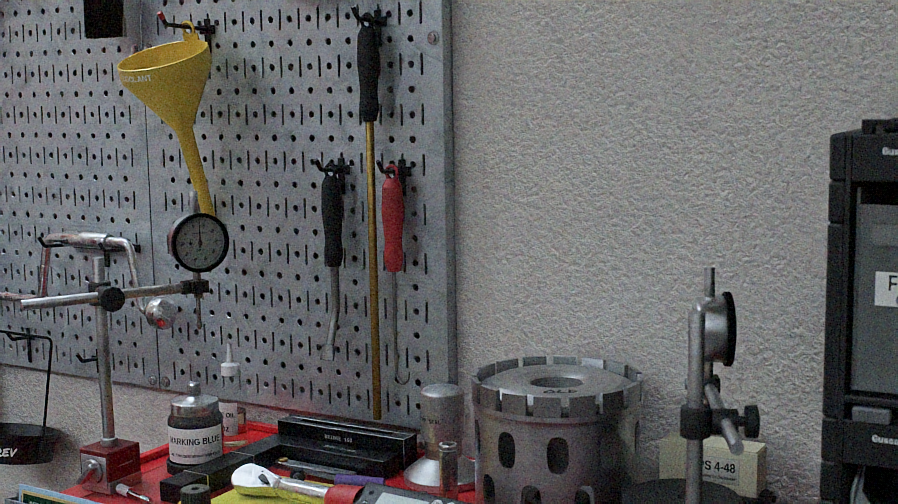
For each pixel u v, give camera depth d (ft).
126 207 4.787
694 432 2.834
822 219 3.484
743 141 3.571
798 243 3.529
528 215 3.963
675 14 3.625
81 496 3.868
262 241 4.460
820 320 3.525
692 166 3.661
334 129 4.231
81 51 4.802
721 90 3.585
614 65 3.744
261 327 4.516
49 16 4.869
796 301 3.554
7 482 5.487
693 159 3.656
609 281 3.849
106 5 4.528
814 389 3.561
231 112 4.454
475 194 4.053
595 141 3.810
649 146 3.722
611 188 3.804
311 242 4.346
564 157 3.871
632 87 3.724
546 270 3.956
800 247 3.527
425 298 4.133
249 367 4.572
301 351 4.435
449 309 4.106
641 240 3.776
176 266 4.777
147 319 4.583
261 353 4.533
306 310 4.398
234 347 4.597
